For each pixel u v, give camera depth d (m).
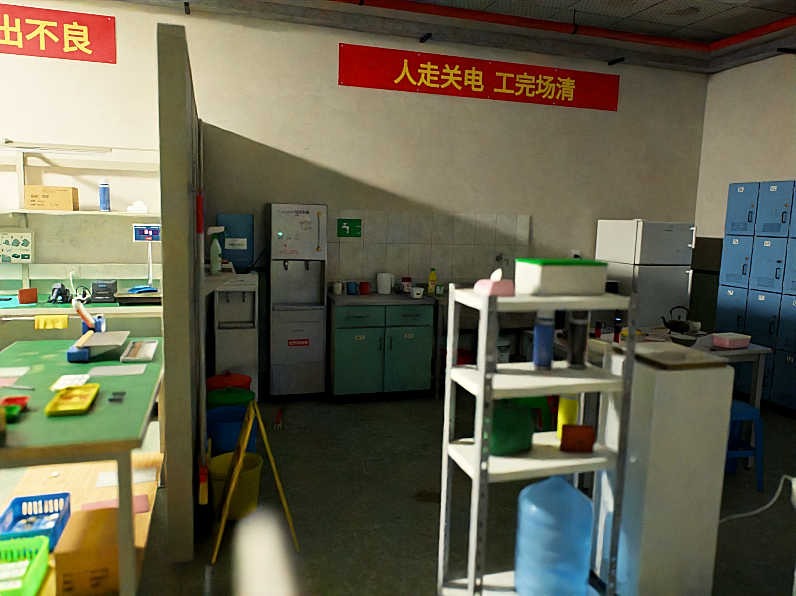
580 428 2.109
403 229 5.035
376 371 4.557
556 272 1.992
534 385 1.941
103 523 2.083
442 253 5.168
